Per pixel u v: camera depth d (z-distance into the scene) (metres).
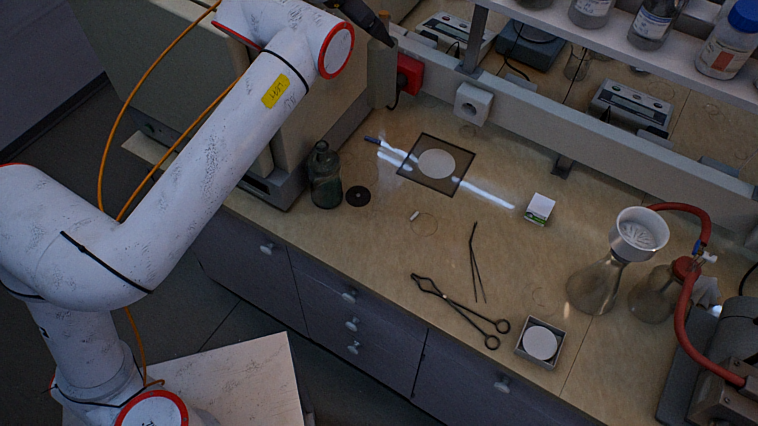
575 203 1.324
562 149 1.311
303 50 0.711
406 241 1.252
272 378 1.160
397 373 1.621
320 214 1.282
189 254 2.117
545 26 0.989
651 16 0.897
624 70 1.574
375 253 1.232
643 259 0.974
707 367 0.938
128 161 2.340
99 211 0.677
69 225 0.631
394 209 1.296
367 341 1.547
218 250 1.669
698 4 1.024
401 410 1.837
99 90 2.545
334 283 1.342
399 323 1.307
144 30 0.985
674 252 1.261
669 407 1.056
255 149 0.697
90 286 0.616
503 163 1.381
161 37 0.972
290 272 1.460
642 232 1.013
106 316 0.834
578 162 1.391
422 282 1.199
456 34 1.539
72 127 2.427
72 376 0.868
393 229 1.267
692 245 1.273
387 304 1.258
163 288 2.039
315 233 1.254
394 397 1.859
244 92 0.688
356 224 1.271
